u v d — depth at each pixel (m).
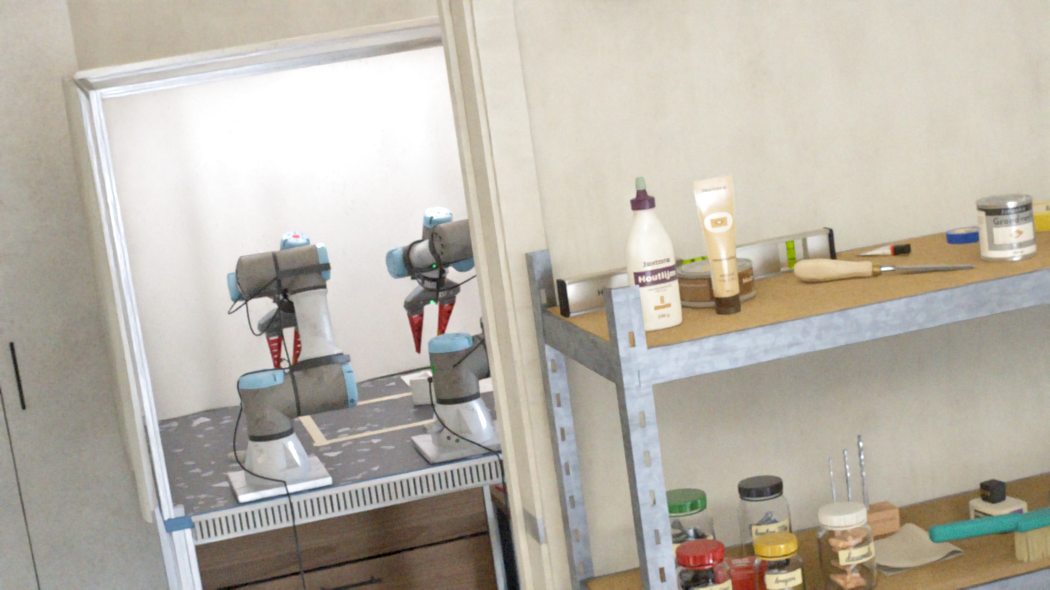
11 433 4.601
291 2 4.946
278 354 4.168
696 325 2.457
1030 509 2.802
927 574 2.602
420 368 5.168
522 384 2.765
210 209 4.452
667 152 2.775
